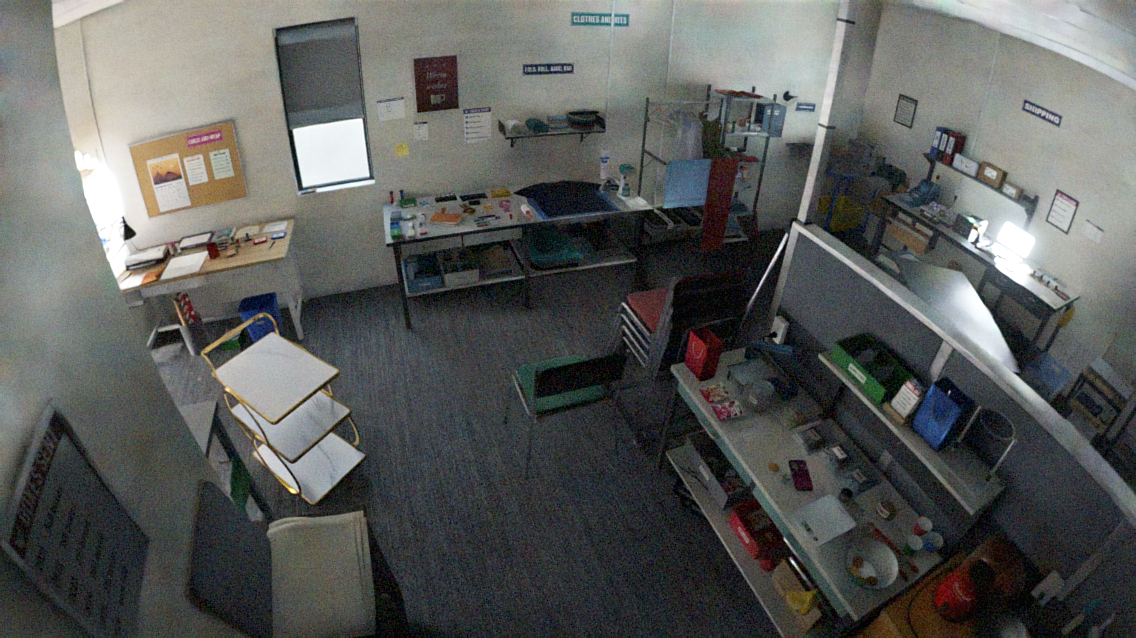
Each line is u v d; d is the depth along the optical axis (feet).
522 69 12.335
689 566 7.714
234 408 8.122
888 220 14.378
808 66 14.935
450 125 12.535
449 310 13.403
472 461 9.415
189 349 11.243
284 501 8.280
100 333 2.877
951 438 4.700
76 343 2.533
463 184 13.555
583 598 7.255
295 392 7.357
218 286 12.447
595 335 12.730
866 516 5.634
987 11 7.429
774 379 7.511
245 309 11.773
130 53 8.419
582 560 7.812
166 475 3.504
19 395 1.815
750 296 14.448
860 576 4.913
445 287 12.414
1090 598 3.010
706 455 8.963
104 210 10.009
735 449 6.616
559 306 13.711
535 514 8.520
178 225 11.135
